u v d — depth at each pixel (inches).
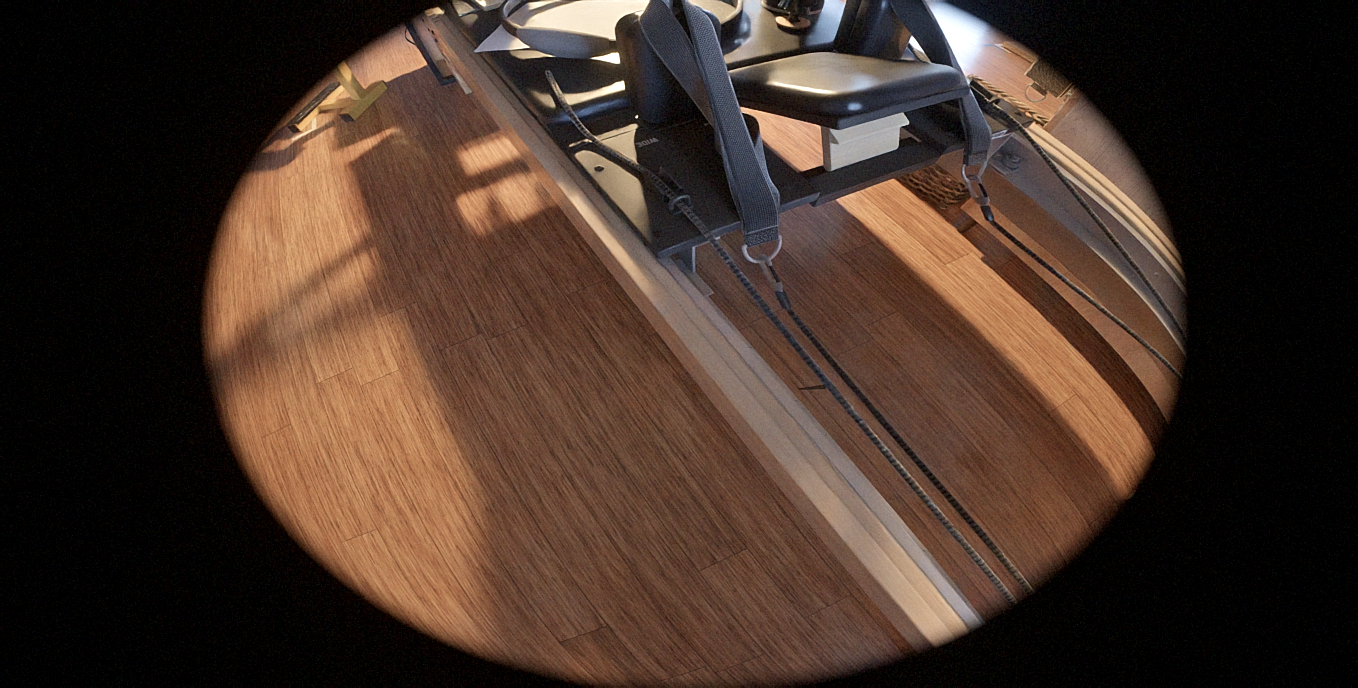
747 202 16.22
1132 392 32.12
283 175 43.96
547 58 20.50
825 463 13.92
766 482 29.72
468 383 32.89
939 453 30.44
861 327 34.94
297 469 29.50
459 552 27.37
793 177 17.86
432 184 42.14
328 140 46.34
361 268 37.68
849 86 14.14
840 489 13.54
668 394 32.53
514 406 32.12
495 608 25.67
